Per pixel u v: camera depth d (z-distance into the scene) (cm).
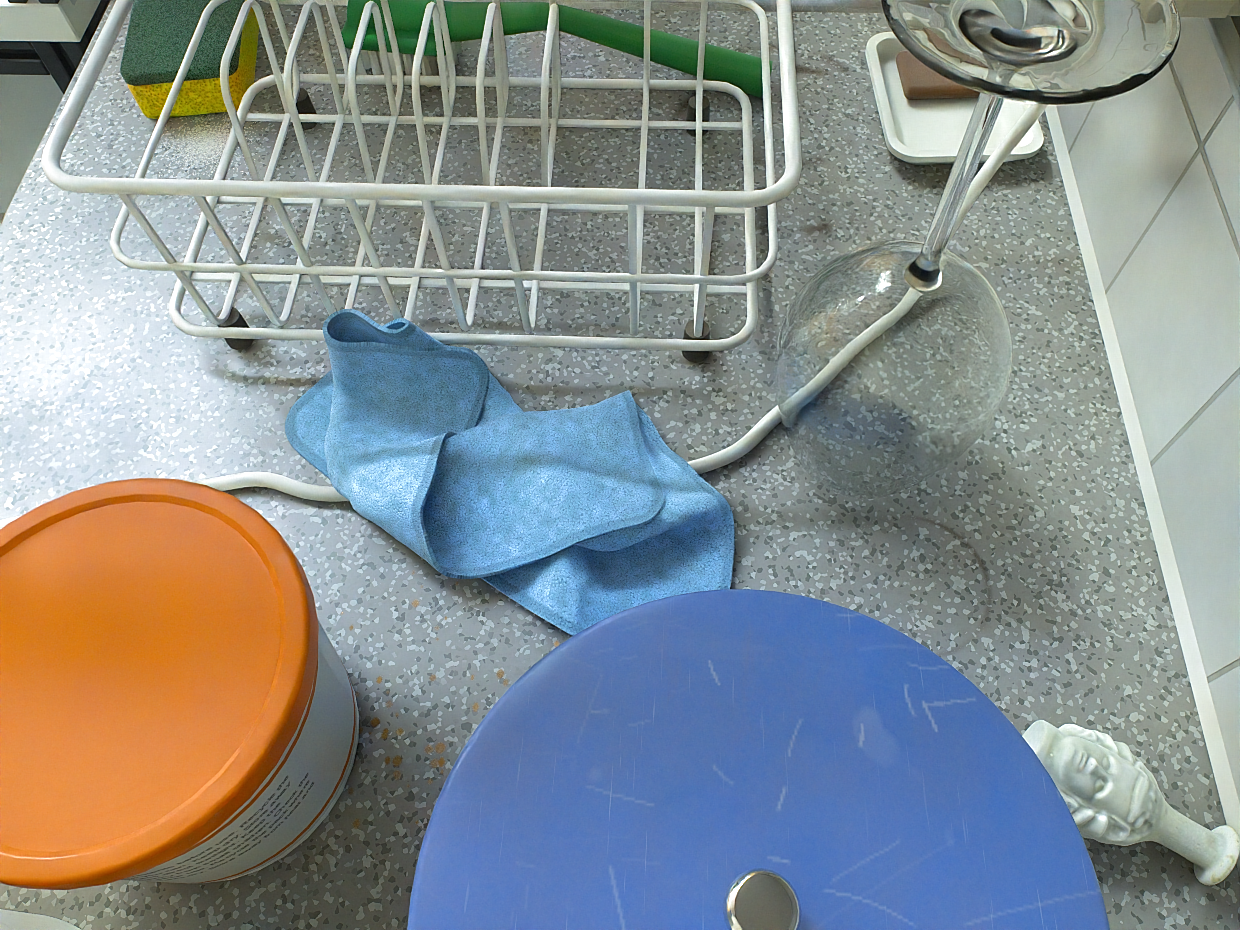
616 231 51.7
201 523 31.4
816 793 28.6
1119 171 47.2
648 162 54.3
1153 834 34.4
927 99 55.8
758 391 46.4
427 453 41.8
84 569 30.6
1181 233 41.4
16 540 31.1
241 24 45.6
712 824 28.2
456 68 58.6
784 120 38.1
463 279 47.6
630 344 45.0
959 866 27.6
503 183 53.7
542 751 29.4
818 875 27.4
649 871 27.6
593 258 50.8
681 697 30.1
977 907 27.0
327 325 43.0
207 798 26.9
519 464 42.2
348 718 36.2
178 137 55.9
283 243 51.7
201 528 31.3
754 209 49.3
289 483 43.5
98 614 29.8
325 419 45.8
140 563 30.7
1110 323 47.5
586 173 54.0
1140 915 34.8
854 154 54.4
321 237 51.9
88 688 28.7
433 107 56.9
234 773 27.2
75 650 29.3
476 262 47.7
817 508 43.2
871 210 52.2
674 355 47.6
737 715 29.8
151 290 50.2
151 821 26.7
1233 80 37.8
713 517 41.6
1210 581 38.4
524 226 52.0
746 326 45.4
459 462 42.4
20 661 29.1
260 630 29.5
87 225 52.6
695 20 60.5
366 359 43.7
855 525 42.8
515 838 28.2
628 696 30.2
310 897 35.5
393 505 40.4
